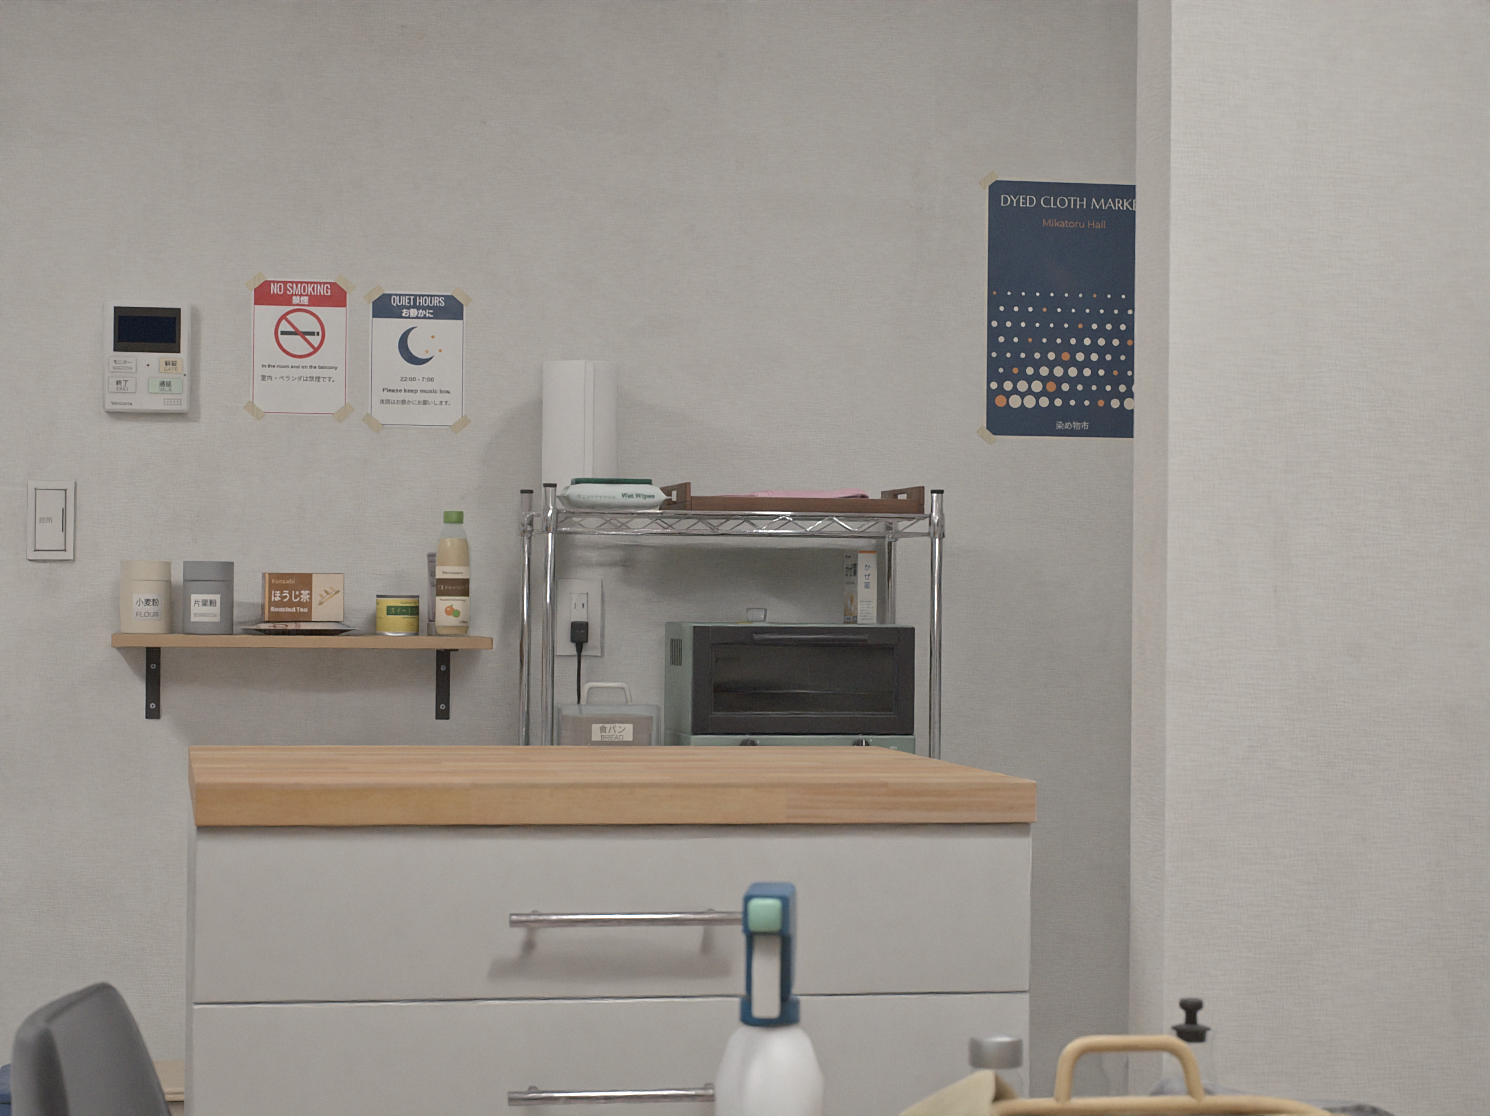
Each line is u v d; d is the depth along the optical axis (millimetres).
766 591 4922
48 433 4723
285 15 4794
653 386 4892
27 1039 1719
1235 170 2762
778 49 4933
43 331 4724
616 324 4882
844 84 4952
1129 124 5037
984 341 4988
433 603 4769
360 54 4814
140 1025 4740
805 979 2842
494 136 4850
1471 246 2801
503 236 4851
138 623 4641
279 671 4783
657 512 4542
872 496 4954
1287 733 2766
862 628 4619
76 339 4732
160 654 4746
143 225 4752
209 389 4768
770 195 4929
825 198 4945
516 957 2794
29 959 4711
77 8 4737
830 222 4946
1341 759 2775
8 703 4709
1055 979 5001
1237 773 2757
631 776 2884
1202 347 2755
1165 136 2767
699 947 2824
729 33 4919
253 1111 2750
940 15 4982
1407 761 2786
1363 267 2783
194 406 4763
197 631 4629
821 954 2845
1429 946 2788
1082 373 5018
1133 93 5039
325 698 4795
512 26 4857
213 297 4770
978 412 4987
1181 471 2750
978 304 4988
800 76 4939
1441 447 2794
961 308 4983
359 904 2769
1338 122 2780
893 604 4901
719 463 4910
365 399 4810
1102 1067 5014
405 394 4821
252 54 4784
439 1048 2781
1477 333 2802
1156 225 2789
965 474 4982
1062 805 5006
